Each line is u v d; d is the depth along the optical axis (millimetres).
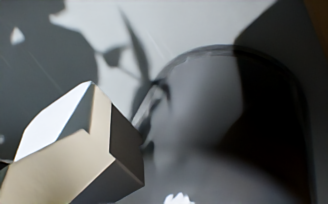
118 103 130
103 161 55
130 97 127
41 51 126
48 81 133
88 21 114
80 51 122
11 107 147
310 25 97
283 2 95
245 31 102
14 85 139
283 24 98
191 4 102
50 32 120
